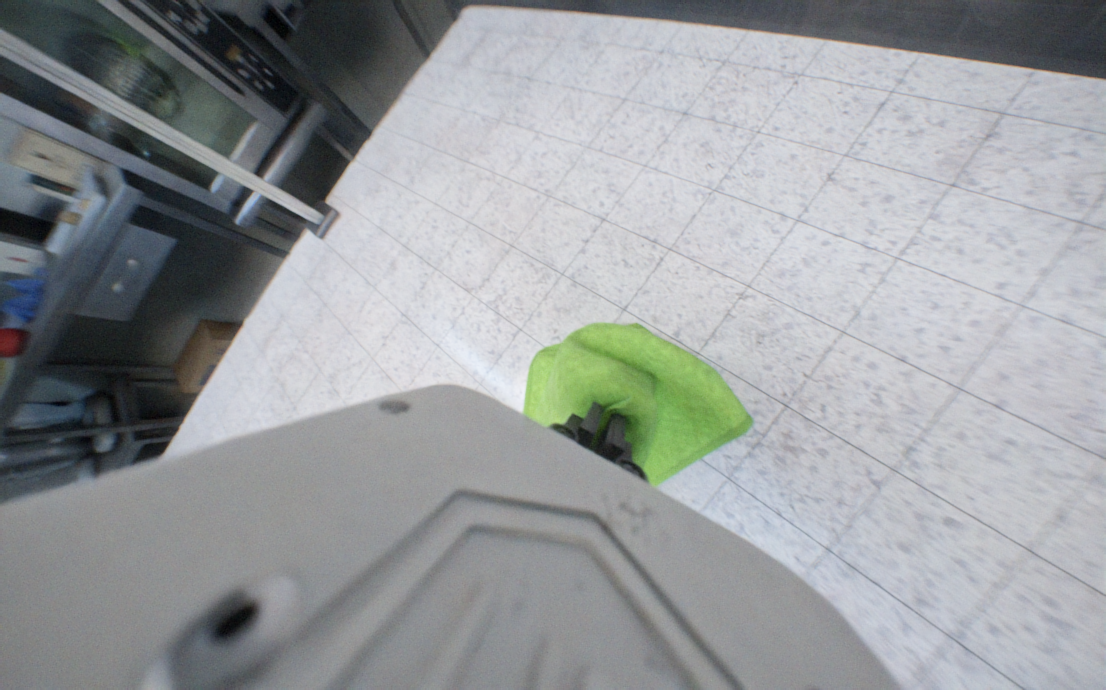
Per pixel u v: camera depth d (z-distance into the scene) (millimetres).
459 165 328
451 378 272
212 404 411
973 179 169
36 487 1155
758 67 232
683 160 238
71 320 1111
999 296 155
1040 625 126
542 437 51
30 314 802
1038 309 149
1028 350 147
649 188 243
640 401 113
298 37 1139
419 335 296
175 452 423
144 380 1369
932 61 189
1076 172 153
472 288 285
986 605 134
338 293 356
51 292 787
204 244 1310
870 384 169
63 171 825
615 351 208
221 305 1515
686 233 225
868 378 169
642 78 269
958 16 214
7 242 826
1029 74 169
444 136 349
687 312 214
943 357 159
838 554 158
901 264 174
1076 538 128
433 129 359
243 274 1512
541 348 247
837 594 154
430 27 1422
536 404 237
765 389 187
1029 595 130
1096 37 185
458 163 329
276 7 749
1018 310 151
